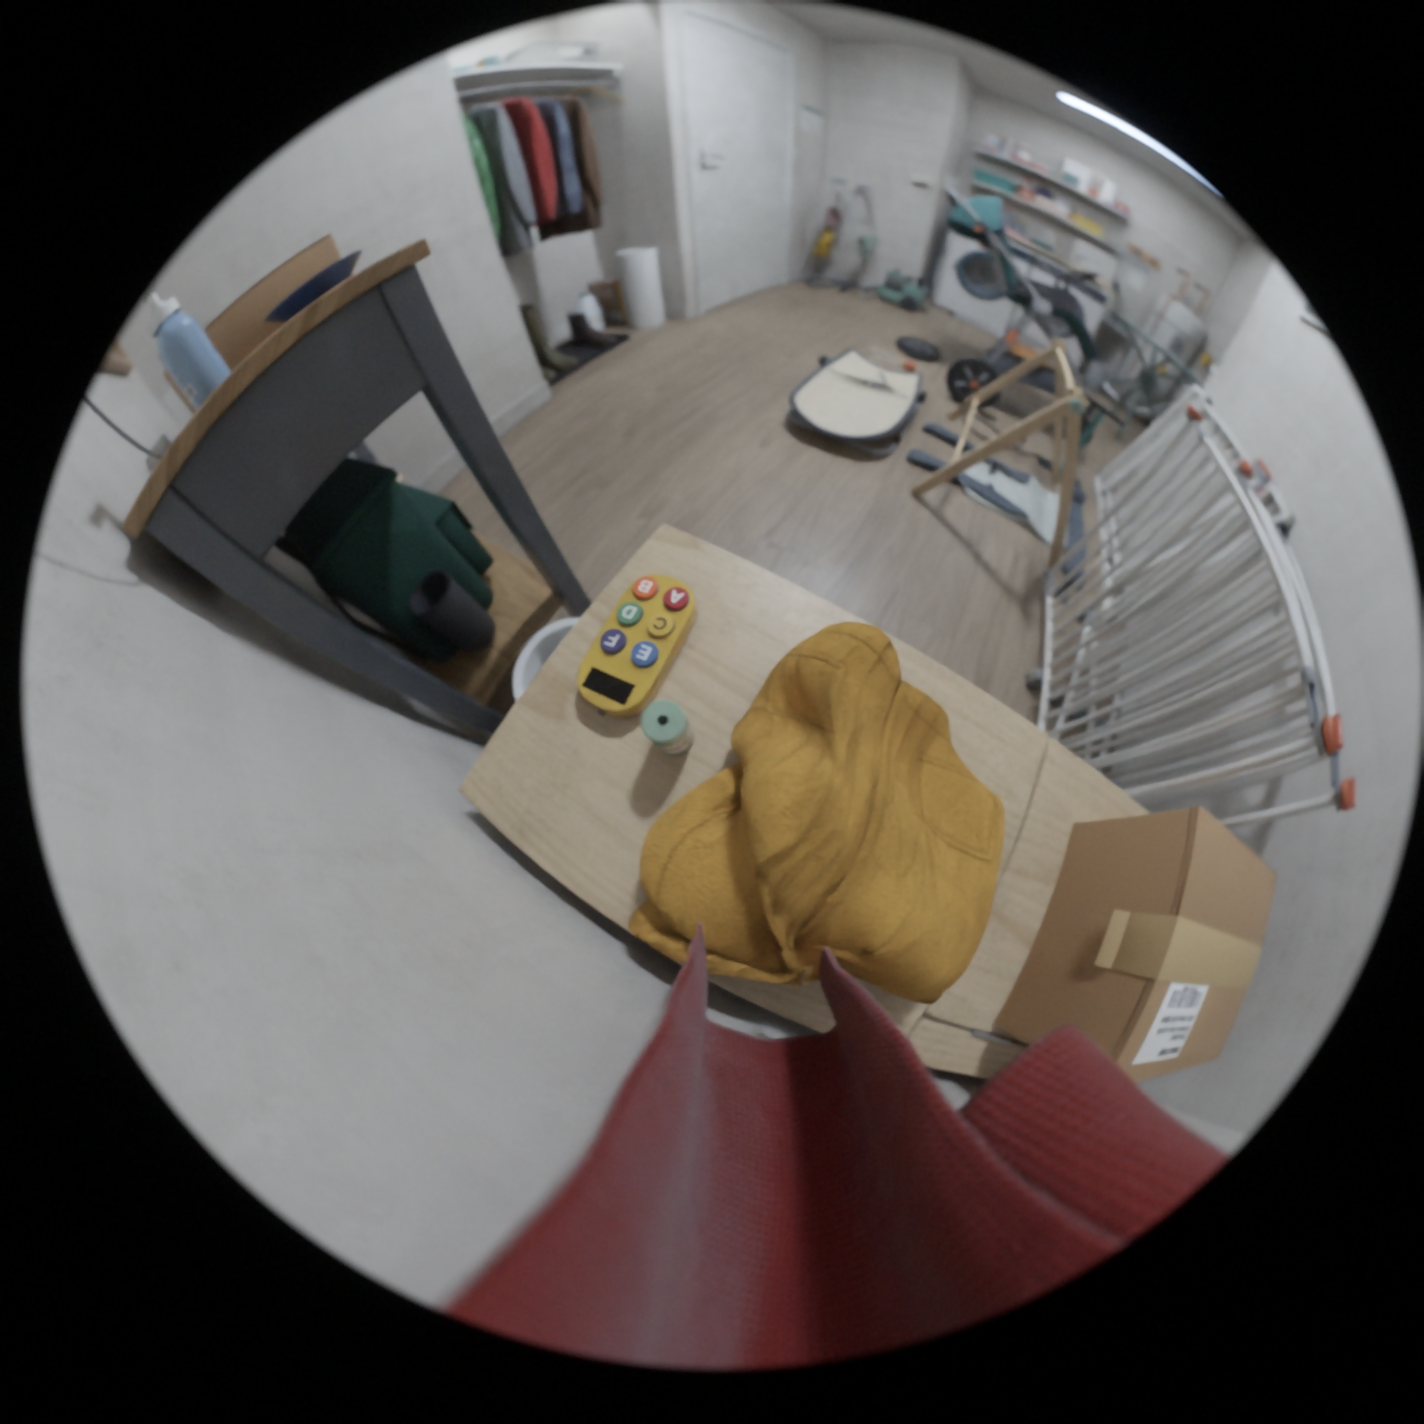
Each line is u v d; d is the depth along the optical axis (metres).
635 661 0.330
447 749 0.476
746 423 1.151
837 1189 0.057
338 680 0.338
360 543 0.363
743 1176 0.070
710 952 0.233
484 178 0.333
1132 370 1.295
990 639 0.862
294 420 0.146
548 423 1.213
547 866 0.298
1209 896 0.113
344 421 0.193
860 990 0.127
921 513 1.003
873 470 1.065
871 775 0.236
